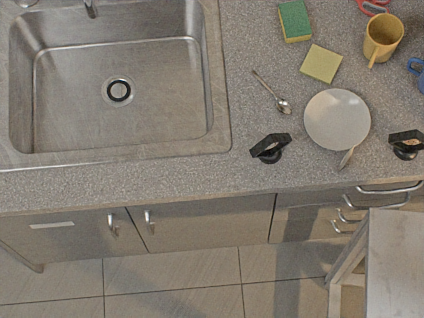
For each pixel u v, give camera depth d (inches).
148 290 99.42
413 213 65.72
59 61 78.25
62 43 78.20
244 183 66.37
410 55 69.84
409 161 66.54
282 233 90.06
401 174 66.17
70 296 99.49
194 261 100.46
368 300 63.44
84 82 77.38
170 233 85.47
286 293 98.71
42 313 98.88
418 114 67.93
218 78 69.61
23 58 75.18
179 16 75.39
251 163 66.95
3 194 66.77
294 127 67.92
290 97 68.87
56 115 76.30
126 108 76.30
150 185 66.59
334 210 81.56
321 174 66.41
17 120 71.16
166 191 66.37
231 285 99.27
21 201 66.50
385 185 74.12
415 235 65.09
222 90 69.14
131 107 76.32
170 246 91.70
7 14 72.50
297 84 69.26
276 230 88.34
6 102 69.52
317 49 69.90
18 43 74.10
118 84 77.05
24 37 75.18
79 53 78.47
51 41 77.70
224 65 70.00
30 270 100.77
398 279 63.92
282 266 99.85
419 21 70.94
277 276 99.44
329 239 100.81
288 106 68.35
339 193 75.48
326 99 68.19
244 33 71.13
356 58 69.92
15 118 70.64
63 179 67.04
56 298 99.46
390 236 65.13
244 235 89.41
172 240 88.80
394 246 64.84
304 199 76.53
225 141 67.58
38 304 99.27
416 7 71.42
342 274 88.48
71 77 77.61
